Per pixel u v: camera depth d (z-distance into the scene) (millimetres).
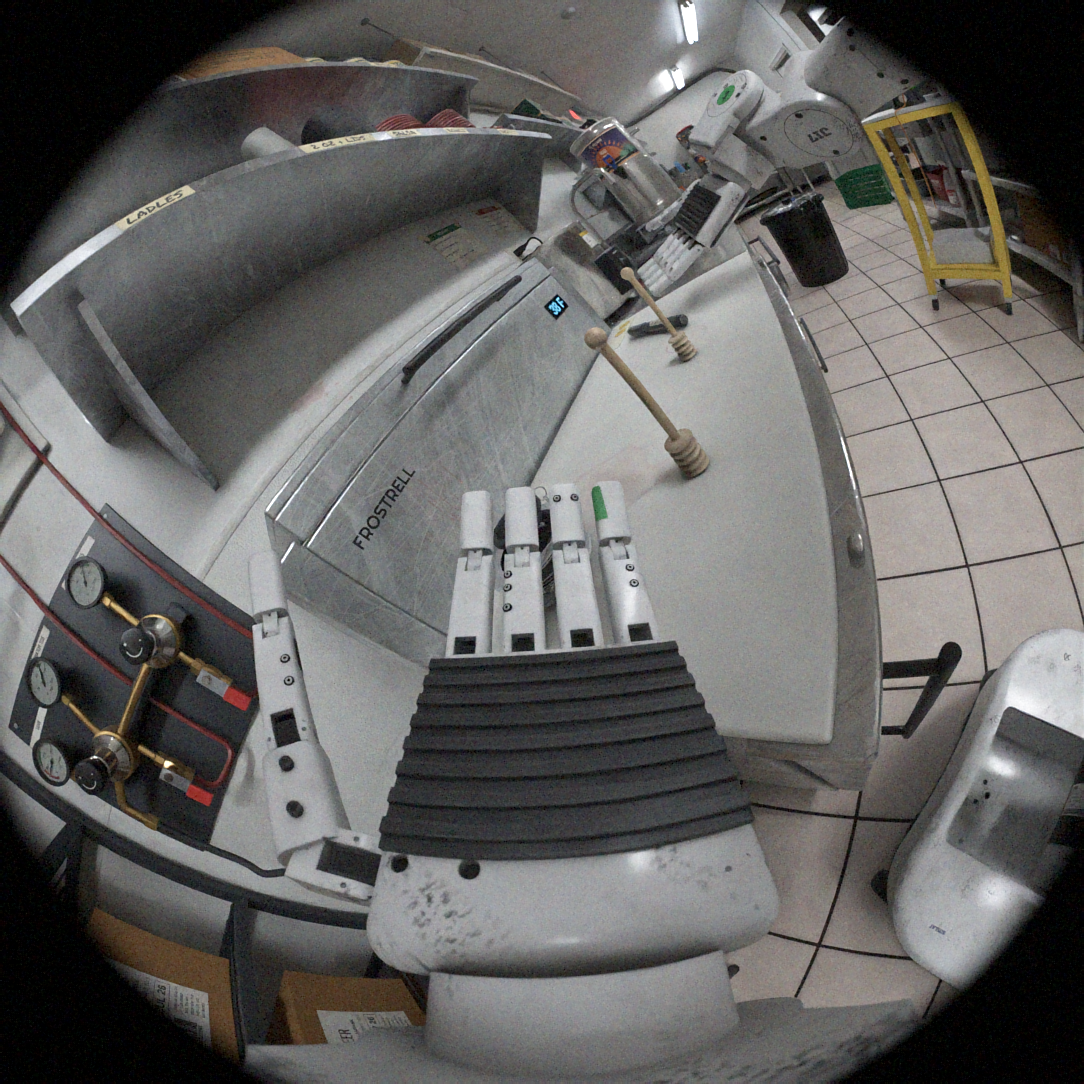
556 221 1119
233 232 243
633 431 310
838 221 1834
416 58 452
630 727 73
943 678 106
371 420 297
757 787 688
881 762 505
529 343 462
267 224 287
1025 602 368
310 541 253
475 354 395
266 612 105
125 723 210
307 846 50
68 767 125
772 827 596
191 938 161
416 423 333
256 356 430
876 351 1058
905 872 199
